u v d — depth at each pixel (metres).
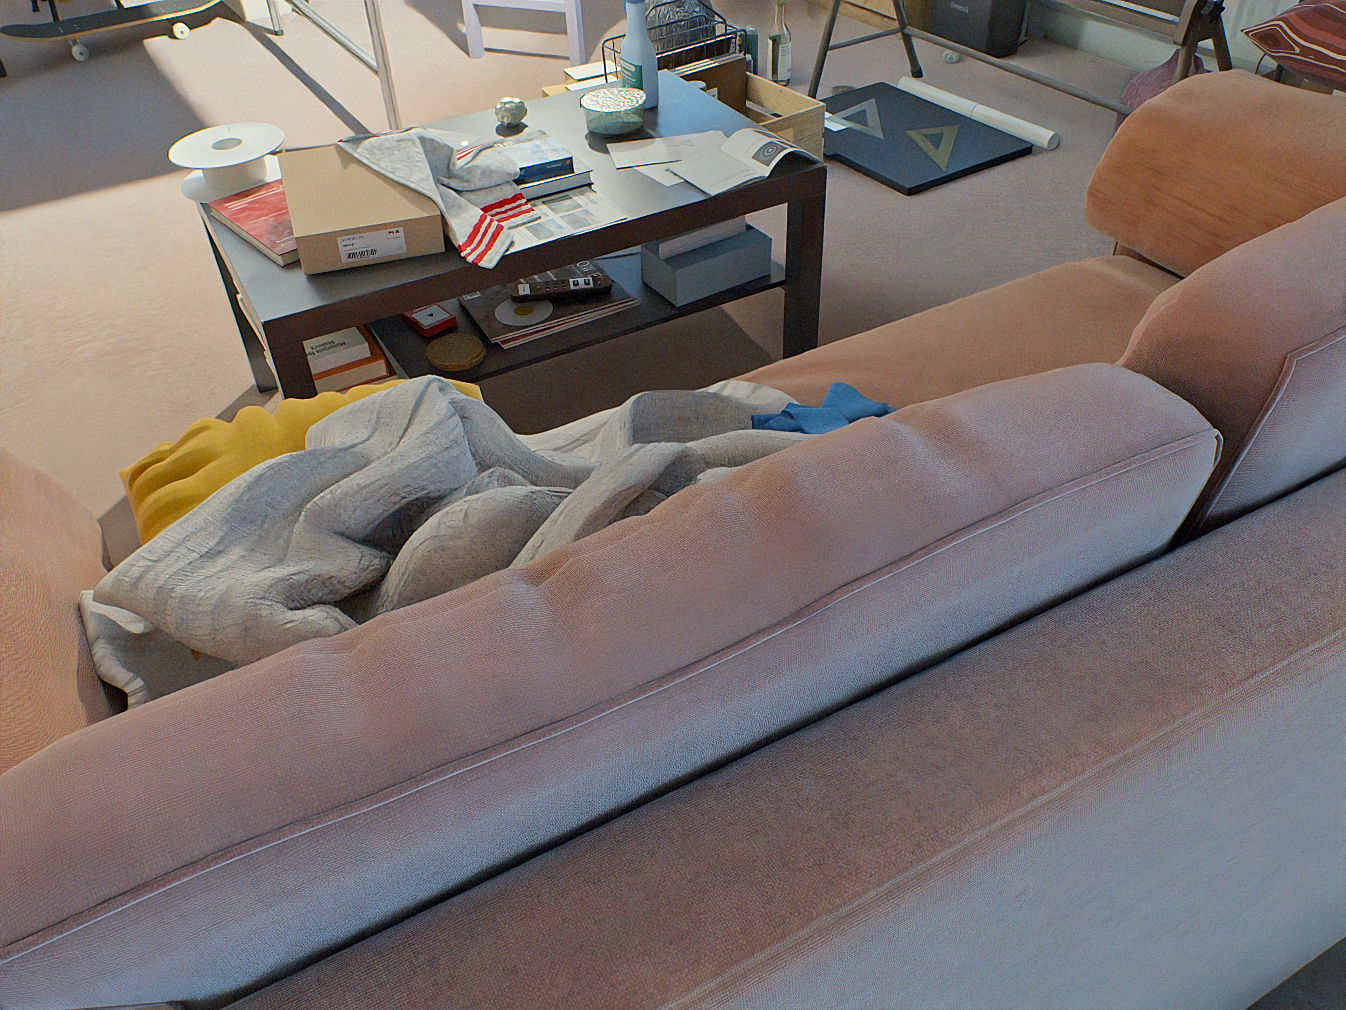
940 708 0.656
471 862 0.592
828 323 2.418
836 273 2.585
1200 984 1.004
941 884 0.594
